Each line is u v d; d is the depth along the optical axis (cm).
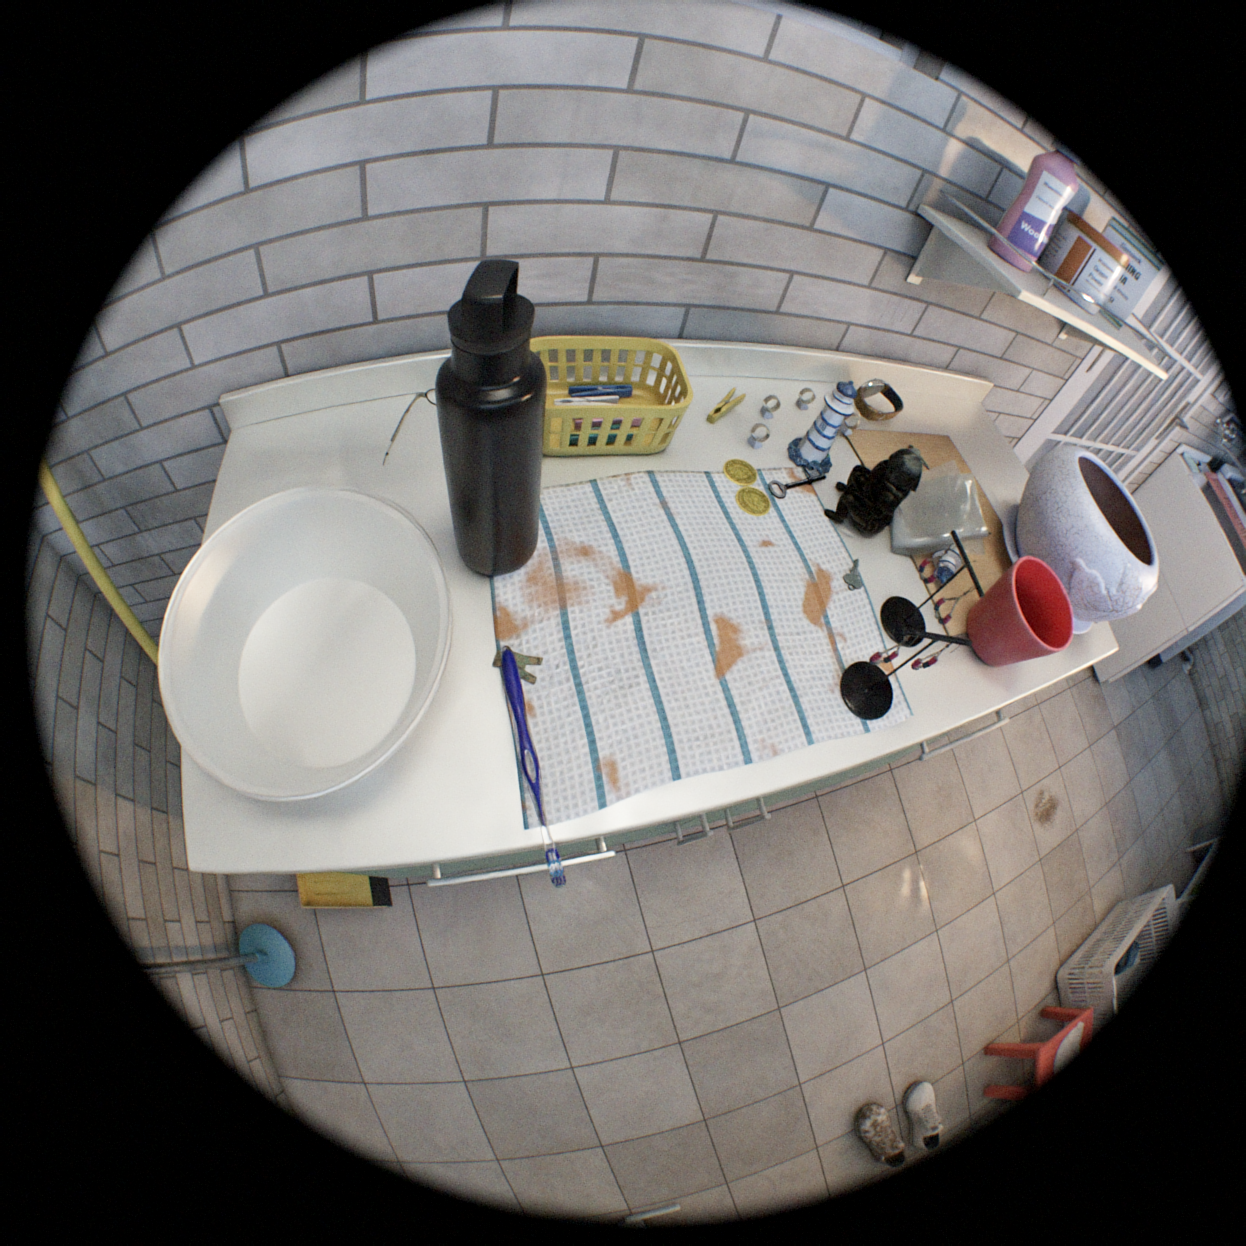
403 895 102.6
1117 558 44.3
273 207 31.2
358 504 39.7
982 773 142.6
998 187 42.9
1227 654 165.2
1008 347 71.2
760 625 50.1
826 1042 99.4
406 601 42.8
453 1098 79.6
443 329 51.9
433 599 38.1
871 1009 104.7
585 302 54.1
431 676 34.4
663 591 49.9
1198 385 87.3
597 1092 87.1
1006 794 140.5
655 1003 100.9
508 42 25.0
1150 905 102.5
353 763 34.5
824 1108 89.0
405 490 50.3
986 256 40.9
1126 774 152.8
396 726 37.2
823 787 120.1
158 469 50.3
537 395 32.4
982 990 108.4
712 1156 79.9
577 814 39.3
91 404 36.2
